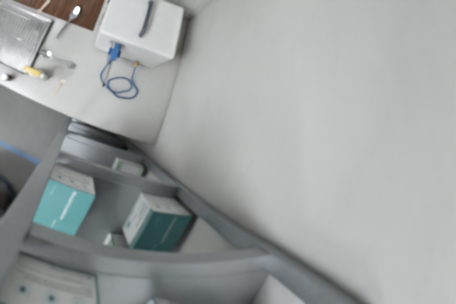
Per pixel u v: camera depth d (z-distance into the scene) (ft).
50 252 0.436
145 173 2.410
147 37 2.388
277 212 0.457
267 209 0.533
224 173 1.097
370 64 0.318
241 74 1.501
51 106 2.920
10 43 3.298
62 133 2.382
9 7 3.474
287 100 0.860
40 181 0.915
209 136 1.560
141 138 2.688
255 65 1.349
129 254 0.445
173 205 1.217
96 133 3.812
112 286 0.348
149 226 1.019
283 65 1.018
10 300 0.197
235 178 0.956
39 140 5.212
